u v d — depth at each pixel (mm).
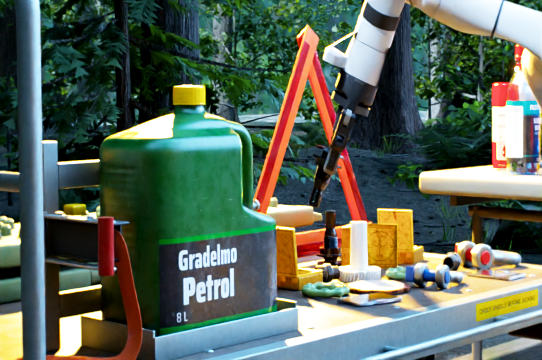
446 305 1907
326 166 2125
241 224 1653
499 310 2010
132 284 1497
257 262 1679
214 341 1607
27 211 1316
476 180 2672
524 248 7371
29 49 1308
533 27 2060
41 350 1329
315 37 2370
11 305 1962
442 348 1890
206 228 1604
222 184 1624
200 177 1593
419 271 2081
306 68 2351
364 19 2107
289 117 2316
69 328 1764
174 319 1570
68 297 1629
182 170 1571
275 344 1630
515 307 2047
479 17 2072
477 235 2795
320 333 1700
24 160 1314
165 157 1555
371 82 2113
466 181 2691
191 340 1576
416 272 2084
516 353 4322
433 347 1813
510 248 7421
